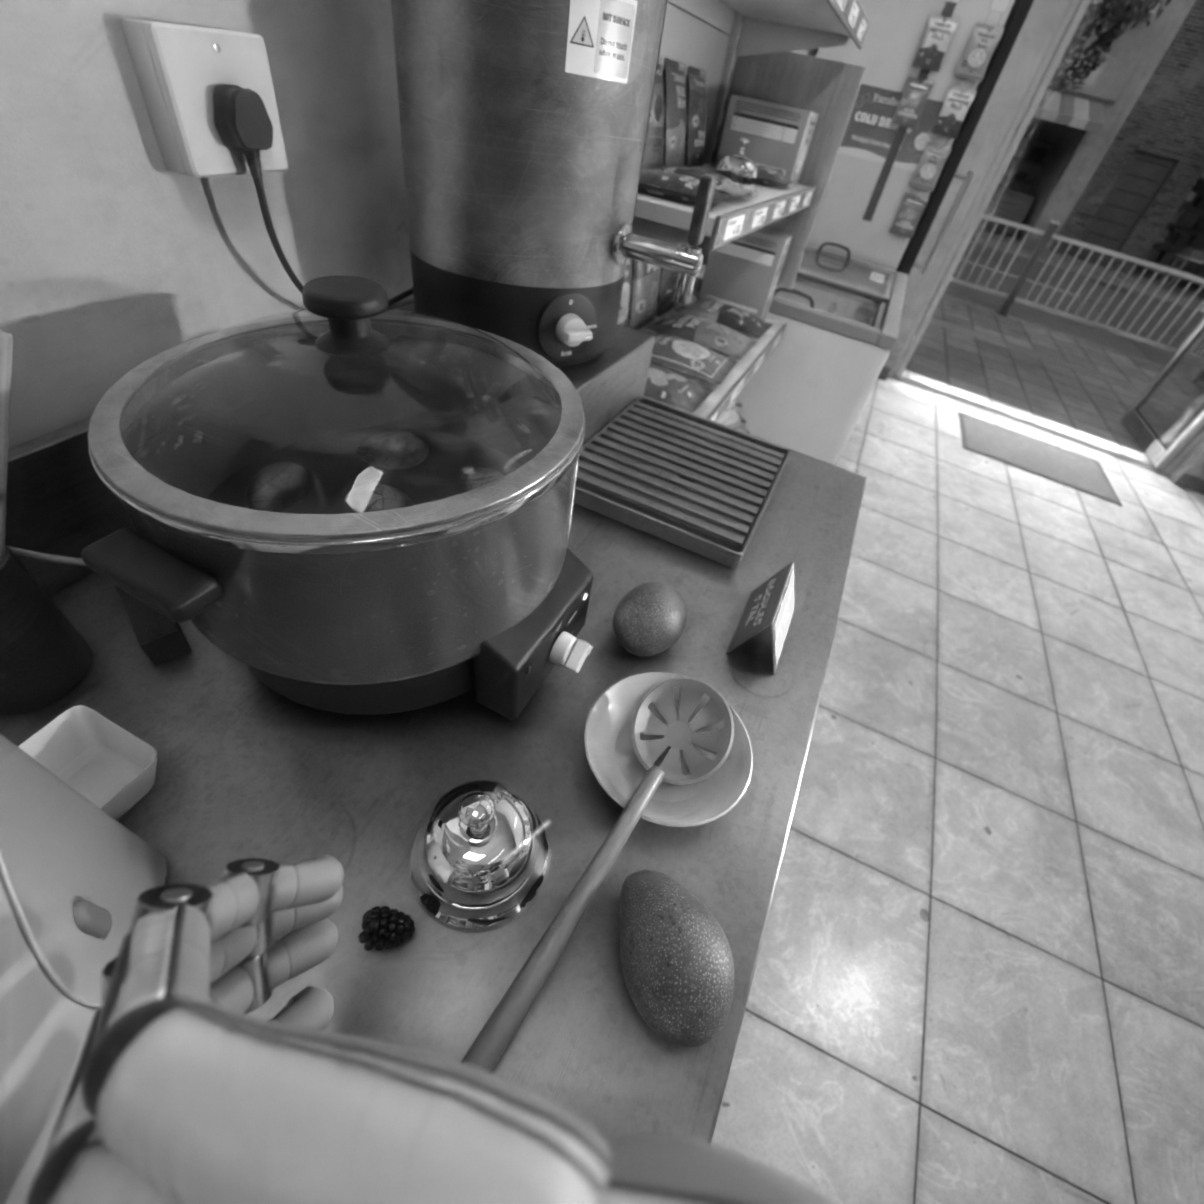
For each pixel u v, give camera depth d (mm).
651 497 587
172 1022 78
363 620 271
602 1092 253
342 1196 59
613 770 367
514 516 280
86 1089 74
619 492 578
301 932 182
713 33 994
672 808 354
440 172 442
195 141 363
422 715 383
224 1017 80
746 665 462
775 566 564
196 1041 75
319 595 253
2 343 265
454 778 354
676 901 275
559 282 501
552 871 323
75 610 397
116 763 323
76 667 352
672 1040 242
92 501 404
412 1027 260
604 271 523
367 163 526
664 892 283
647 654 423
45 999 168
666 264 509
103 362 397
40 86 304
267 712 366
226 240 440
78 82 318
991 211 2764
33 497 367
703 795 365
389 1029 258
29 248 331
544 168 431
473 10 362
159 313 418
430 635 297
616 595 498
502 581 306
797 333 1426
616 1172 62
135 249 385
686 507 577
